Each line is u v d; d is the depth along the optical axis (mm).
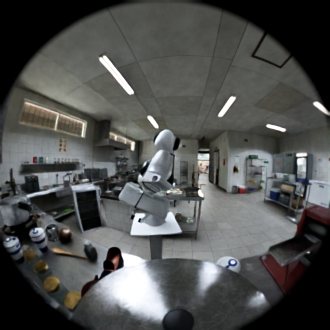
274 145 3833
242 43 501
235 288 86
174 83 1754
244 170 4334
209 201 3533
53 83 942
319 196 1071
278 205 2164
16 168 842
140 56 1015
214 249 1251
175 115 3416
